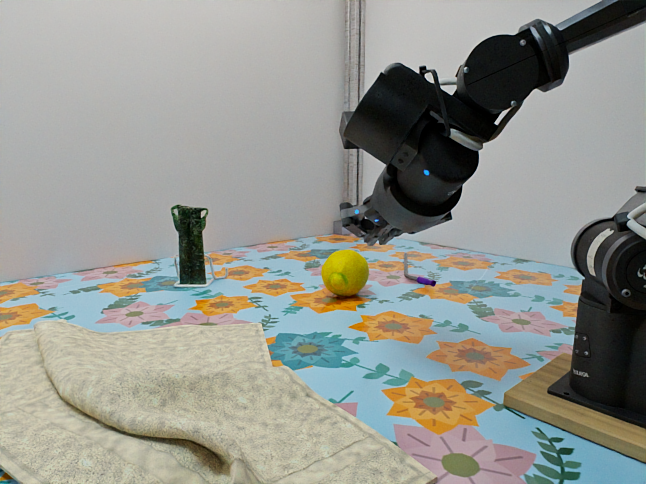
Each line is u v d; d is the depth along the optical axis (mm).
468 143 374
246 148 1119
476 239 1100
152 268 930
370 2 1244
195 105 1018
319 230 1313
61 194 867
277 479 321
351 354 534
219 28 1029
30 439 341
